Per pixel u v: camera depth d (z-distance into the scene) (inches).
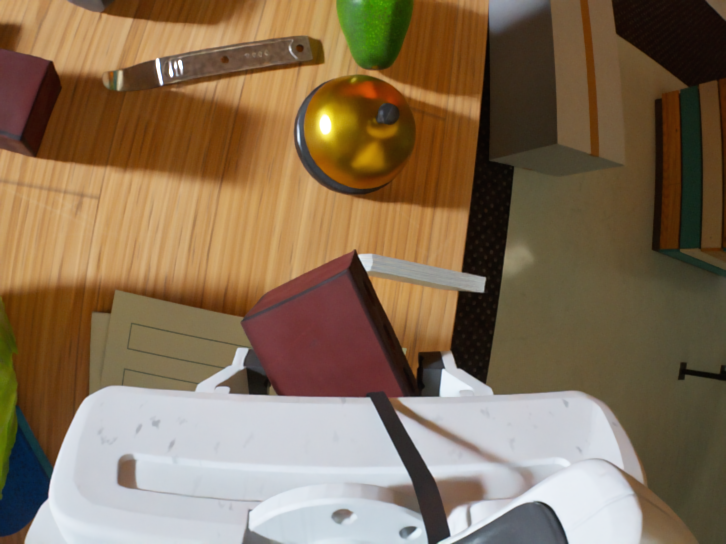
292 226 14.12
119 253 12.26
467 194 16.37
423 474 5.26
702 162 66.85
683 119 70.16
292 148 14.09
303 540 5.10
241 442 6.32
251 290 13.68
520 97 56.14
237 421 6.69
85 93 11.72
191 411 6.79
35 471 10.28
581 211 68.17
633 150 73.45
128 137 12.27
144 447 6.03
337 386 8.36
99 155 11.97
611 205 70.89
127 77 12.08
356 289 8.09
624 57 73.52
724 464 90.72
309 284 8.51
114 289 12.21
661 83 77.84
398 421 6.54
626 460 5.68
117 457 5.79
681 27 82.43
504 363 62.81
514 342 63.39
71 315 11.73
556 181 66.21
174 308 12.68
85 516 4.82
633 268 73.09
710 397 85.33
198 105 13.01
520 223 63.61
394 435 6.16
